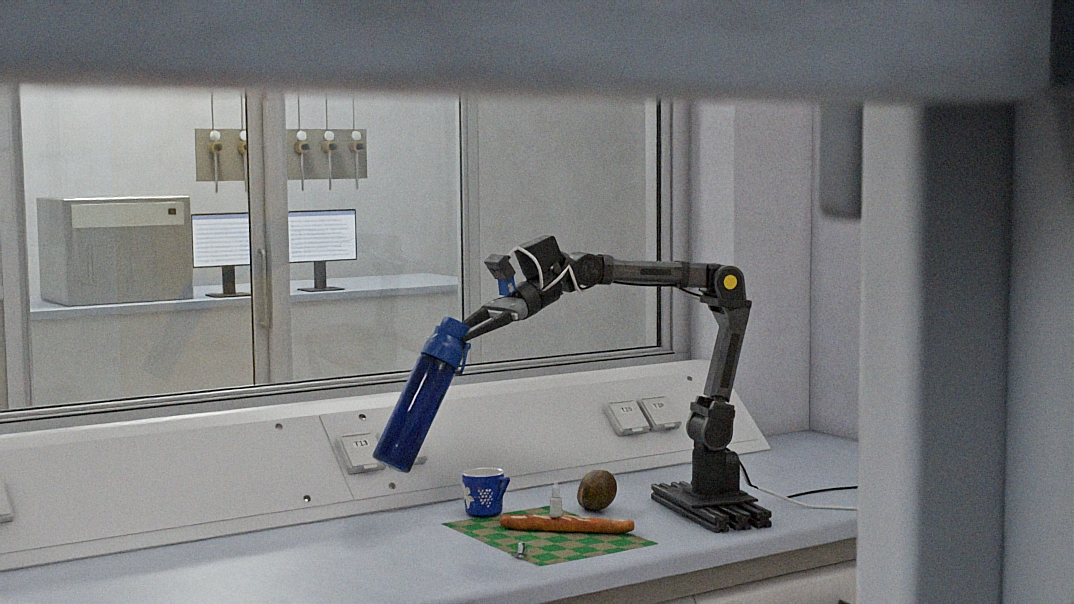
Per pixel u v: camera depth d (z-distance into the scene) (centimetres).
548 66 20.5
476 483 267.2
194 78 17.9
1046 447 31.4
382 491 277.3
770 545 255.6
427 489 282.0
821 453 324.3
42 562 240.1
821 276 346.3
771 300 342.8
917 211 30.4
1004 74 25.9
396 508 276.1
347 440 279.9
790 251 344.9
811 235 348.3
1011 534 32.3
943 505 31.4
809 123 344.9
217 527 257.8
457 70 19.7
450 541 252.7
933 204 30.5
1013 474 32.2
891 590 31.5
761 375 343.0
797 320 348.0
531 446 300.4
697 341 348.5
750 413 342.1
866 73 24.0
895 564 31.3
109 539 247.9
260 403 290.6
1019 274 31.7
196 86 18.9
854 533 267.0
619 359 339.3
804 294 348.5
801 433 347.9
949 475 31.4
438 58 19.5
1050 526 31.4
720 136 336.4
